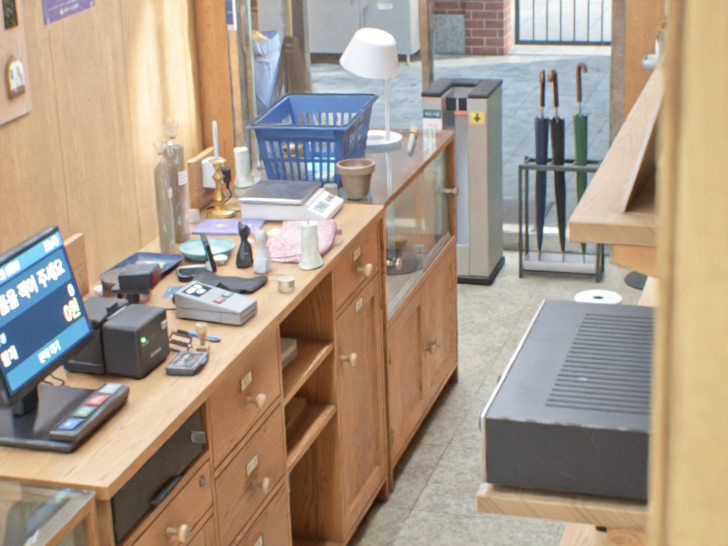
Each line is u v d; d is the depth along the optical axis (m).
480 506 1.820
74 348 2.970
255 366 3.388
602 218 1.674
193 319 3.453
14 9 5.230
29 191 5.452
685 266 0.485
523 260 6.435
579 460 1.772
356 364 4.186
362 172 4.299
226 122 6.910
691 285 0.486
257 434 3.427
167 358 3.230
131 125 6.230
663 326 0.501
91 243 5.947
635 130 2.056
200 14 6.778
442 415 5.130
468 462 4.779
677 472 0.509
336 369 3.979
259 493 3.464
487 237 6.311
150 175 6.438
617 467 1.760
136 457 2.771
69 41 5.673
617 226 1.656
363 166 4.392
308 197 4.165
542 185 6.322
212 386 3.105
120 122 6.130
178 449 3.008
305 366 3.792
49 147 5.574
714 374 0.493
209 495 3.168
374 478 4.405
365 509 4.327
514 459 1.797
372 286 4.263
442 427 5.037
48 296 2.913
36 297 2.874
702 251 0.481
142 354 3.104
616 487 1.769
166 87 6.541
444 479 4.673
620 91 6.326
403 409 4.714
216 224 4.134
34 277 2.879
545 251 6.779
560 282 6.373
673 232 0.490
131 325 3.091
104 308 3.172
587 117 6.255
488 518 4.422
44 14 5.478
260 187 4.248
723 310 0.486
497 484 1.816
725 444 0.500
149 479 2.881
